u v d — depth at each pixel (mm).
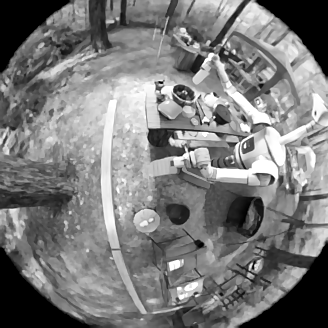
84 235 1015
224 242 1452
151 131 1274
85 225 1070
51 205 814
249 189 1872
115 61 1917
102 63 1817
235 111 1142
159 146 1576
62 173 1062
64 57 1617
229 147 1956
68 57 1641
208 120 878
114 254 982
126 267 978
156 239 1261
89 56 1825
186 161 450
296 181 1666
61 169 1044
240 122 1108
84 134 1367
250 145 588
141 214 998
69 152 1244
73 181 1176
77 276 659
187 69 2392
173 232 1339
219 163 1044
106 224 1093
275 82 1164
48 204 752
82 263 826
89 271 803
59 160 1115
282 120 4877
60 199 1002
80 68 1640
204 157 418
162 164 573
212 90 2365
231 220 1459
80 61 1650
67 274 585
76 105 1423
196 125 890
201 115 939
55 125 1240
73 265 741
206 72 634
